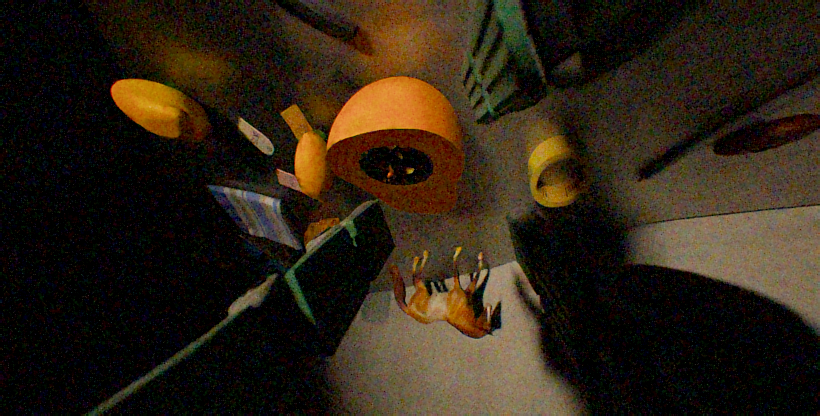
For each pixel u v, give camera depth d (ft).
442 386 1.672
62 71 3.604
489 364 1.509
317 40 0.710
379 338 2.358
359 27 0.673
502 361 1.454
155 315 4.834
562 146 0.823
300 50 0.739
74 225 4.070
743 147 0.724
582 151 0.808
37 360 4.300
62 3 3.827
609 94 0.683
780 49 0.627
